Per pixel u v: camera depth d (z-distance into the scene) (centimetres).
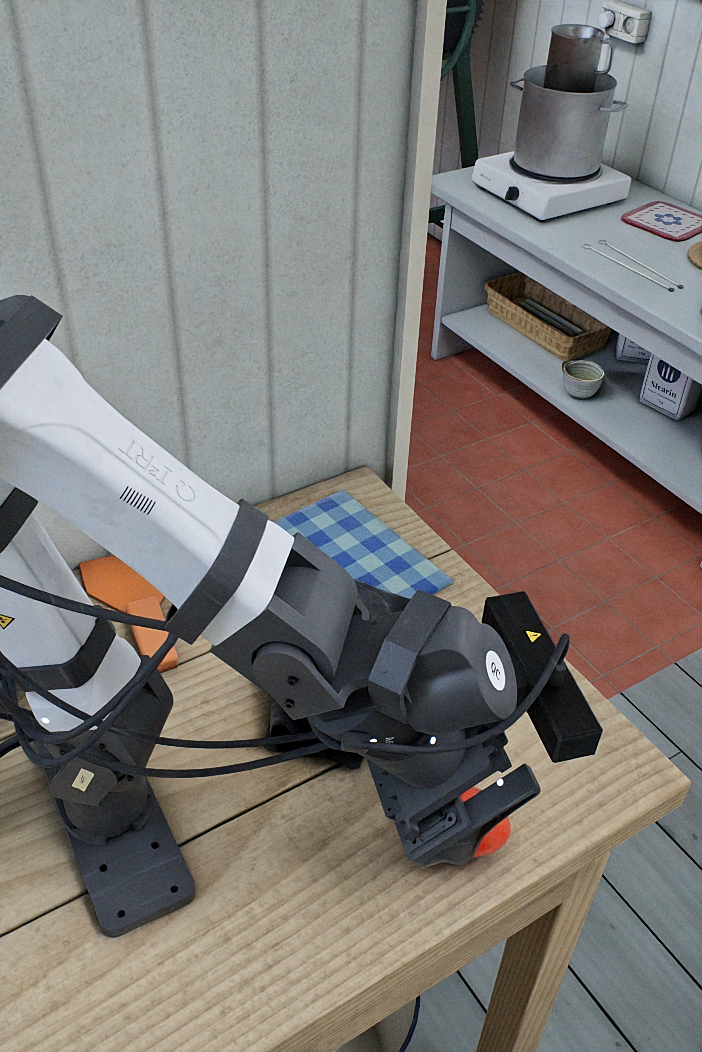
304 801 78.2
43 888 71.9
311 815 77.2
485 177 248.1
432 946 69.7
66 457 50.4
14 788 78.3
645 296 210.2
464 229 252.9
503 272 277.9
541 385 248.8
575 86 228.8
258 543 54.8
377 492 108.4
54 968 67.5
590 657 197.7
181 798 78.0
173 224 82.4
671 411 237.8
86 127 73.9
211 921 70.4
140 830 74.6
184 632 54.3
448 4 251.2
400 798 66.3
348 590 58.8
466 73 269.2
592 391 241.7
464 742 55.6
